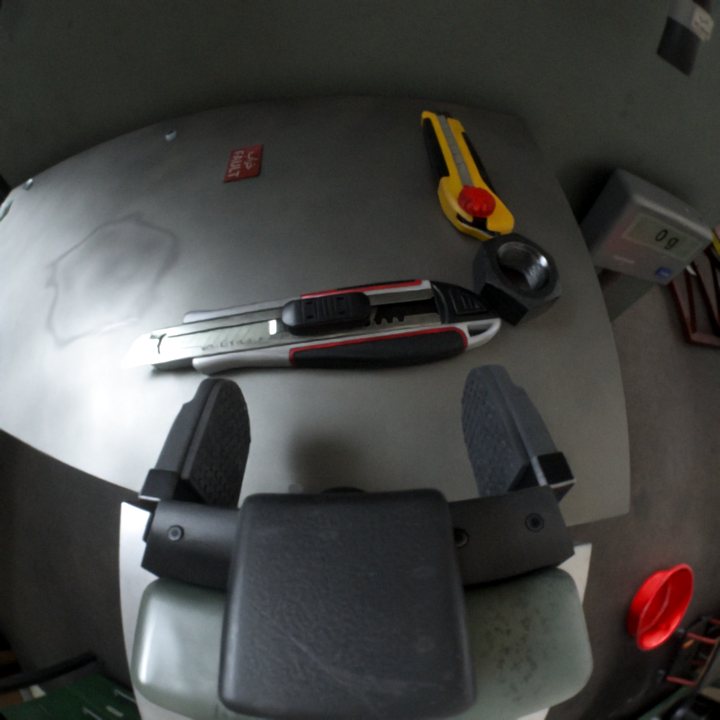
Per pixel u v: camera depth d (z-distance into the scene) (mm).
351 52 237
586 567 229
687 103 150
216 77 254
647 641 507
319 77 268
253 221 209
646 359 1070
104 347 175
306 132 253
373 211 210
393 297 167
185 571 50
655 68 138
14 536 738
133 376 167
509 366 167
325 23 203
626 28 114
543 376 165
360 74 263
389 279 188
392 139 246
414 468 149
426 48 224
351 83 275
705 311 1176
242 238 203
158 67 221
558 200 221
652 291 1210
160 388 164
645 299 1189
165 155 256
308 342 159
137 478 144
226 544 57
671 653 458
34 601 613
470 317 162
